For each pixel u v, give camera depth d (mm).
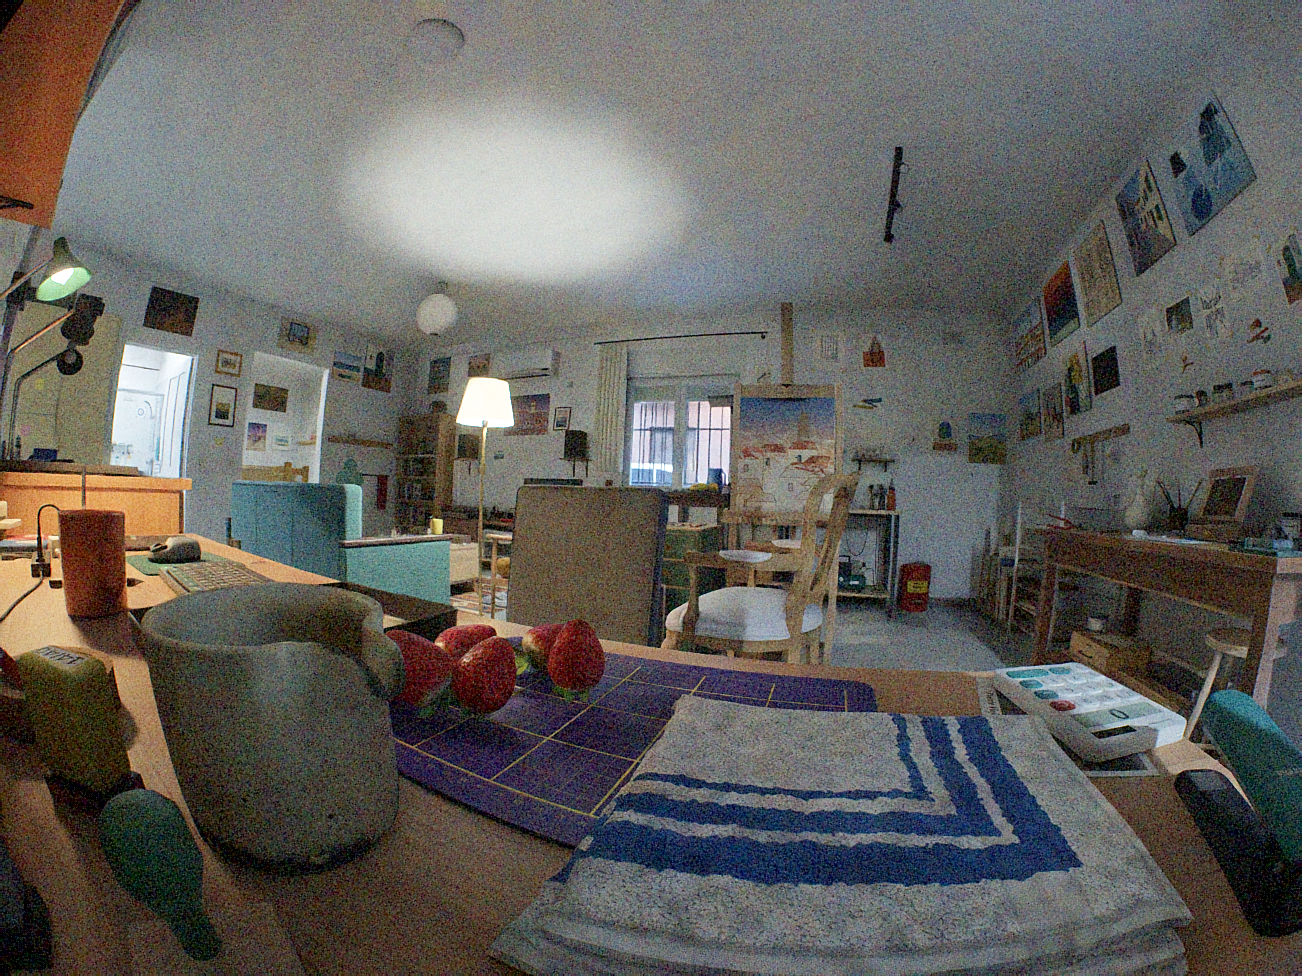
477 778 180
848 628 3275
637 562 926
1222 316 1016
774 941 89
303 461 6831
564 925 92
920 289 3581
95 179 1000
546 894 112
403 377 5646
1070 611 2520
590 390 5038
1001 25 966
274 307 3680
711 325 4641
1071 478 2641
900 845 121
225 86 1021
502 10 1162
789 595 1581
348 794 114
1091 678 243
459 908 105
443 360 5710
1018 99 1326
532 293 4184
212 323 3017
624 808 148
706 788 165
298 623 168
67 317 408
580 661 264
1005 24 953
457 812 157
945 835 123
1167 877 73
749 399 2547
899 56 1313
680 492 2893
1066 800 125
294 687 103
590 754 215
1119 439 2004
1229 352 1014
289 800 96
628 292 4199
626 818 142
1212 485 1055
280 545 2437
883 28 1183
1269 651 488
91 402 1700
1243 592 605
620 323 4947
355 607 169
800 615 1578
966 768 166
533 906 106
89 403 1684
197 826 84
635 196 2651
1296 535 643
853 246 3065
